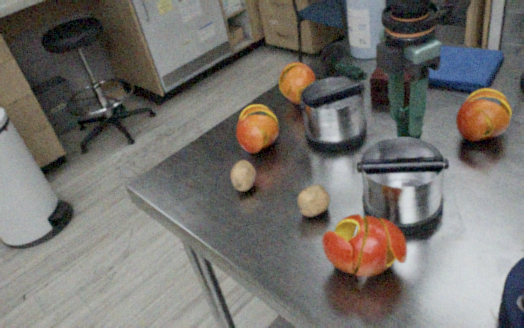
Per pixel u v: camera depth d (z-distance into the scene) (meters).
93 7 2.940
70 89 2.919
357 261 0.564
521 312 0.471
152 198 0.810
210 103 2.913
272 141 0.839
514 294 0.488
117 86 3.140
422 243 0.622
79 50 2.555
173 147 2.586
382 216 0.639
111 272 1.915
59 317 1.778
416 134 0.665
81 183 2.474
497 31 2.142
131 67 3.021
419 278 0.580
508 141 0.753
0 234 2.121
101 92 2.710
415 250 0.615
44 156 2.496
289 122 0.921
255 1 3.207
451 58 0.959
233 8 3.157
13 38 2.772
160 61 2.825
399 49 0.584
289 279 0.616
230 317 1.093
